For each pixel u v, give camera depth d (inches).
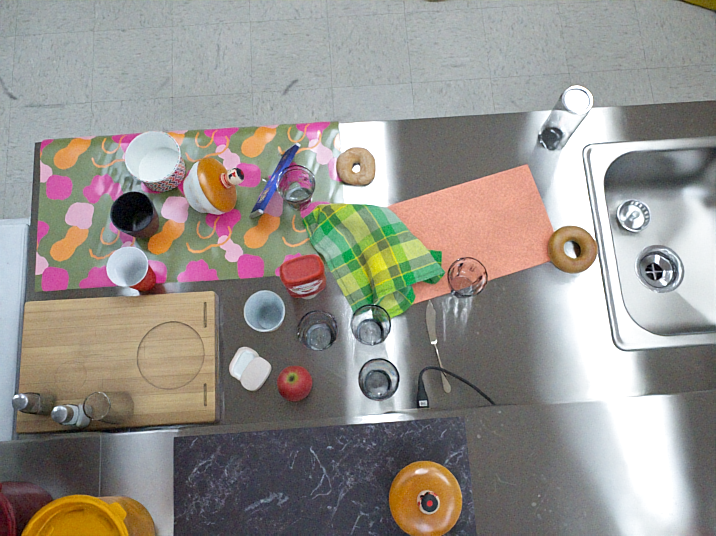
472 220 55.13
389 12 101.34
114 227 54.97
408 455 45.01
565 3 101.85
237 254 54.45
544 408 45.86
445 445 45.19
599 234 54.89
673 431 45.51
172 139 53.74
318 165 56.40
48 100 97.49
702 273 61.89
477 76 98.73
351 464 44.86
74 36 100.11
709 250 62.37
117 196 55.64
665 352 52.64
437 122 57.46
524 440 45.33
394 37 100.28
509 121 57.51
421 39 100.22
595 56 99.63
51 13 101.07
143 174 55.69
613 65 99.27
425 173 56.29
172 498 44.32
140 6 101.43
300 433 45.34
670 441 45.35
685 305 61.16
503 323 53.16
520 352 52.60
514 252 54.46
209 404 49.85
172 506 44.19
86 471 44.72
